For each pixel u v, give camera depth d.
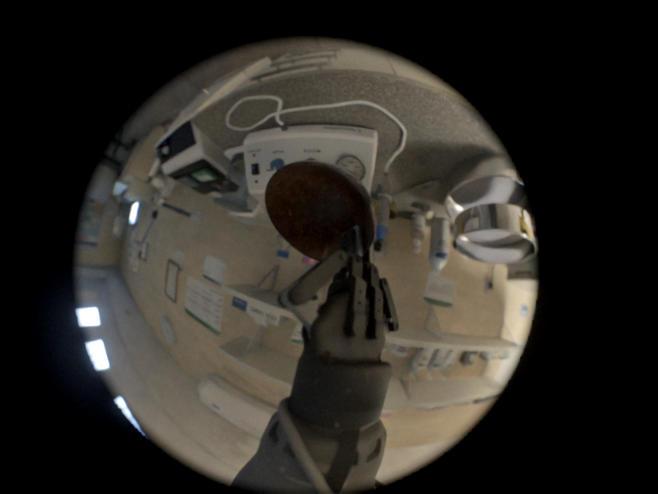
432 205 0.392
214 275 0.833
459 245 0.293
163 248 1.055
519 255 0.111
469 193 0.224
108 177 0.887
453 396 0.300
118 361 0.493
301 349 0.685
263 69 0.230
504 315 0.356
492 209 0.118
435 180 0.256
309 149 0.265
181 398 0.595
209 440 0.376
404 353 0.435
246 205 0.417
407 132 0.181
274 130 0.259
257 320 0.625
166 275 0.989
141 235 1.341
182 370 0.892
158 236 1.117
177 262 0.958
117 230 1.532
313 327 0.093
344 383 0.068
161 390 0.538
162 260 1.048
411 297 0.581
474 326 0.447
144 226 1.326
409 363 0.540
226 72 0.317
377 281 0.135
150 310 1.126
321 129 0.231
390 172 0.344
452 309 0.510
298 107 0.196
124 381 0.388
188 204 0.982
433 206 0.394
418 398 0.367
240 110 0.204
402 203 0.480
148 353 0.786
